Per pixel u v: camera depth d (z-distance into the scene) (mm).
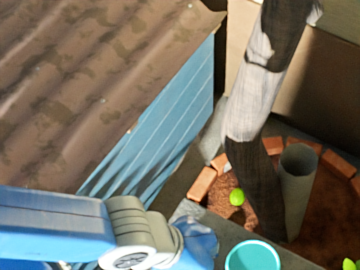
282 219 1803
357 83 1890
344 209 2041
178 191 2175
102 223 720
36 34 1693
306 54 1915
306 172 1742
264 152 1454
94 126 1519
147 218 812
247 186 1546
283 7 899
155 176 1992
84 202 717
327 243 1987
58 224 670
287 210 1761
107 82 1615
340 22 1741
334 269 1943
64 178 1441
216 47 2142
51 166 1436
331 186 2084
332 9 1717
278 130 2278
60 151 1460
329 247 1980
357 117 2024
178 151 2091
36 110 1541
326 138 2218
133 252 745
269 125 2289
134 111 1552
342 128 2118
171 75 1616
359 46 1769
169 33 1710
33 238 644
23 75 1609
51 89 1598
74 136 1488
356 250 1970
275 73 1062
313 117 2161
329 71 1919
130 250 737
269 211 1712
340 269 1942
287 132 2272
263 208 1689
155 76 1640
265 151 1465
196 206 1223
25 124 1506
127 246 734
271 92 1125
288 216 1797
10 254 659
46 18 1726
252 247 1091
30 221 645
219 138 2271
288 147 1635
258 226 2026
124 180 1760
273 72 1059
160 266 839
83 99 1584
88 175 1422
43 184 1414
